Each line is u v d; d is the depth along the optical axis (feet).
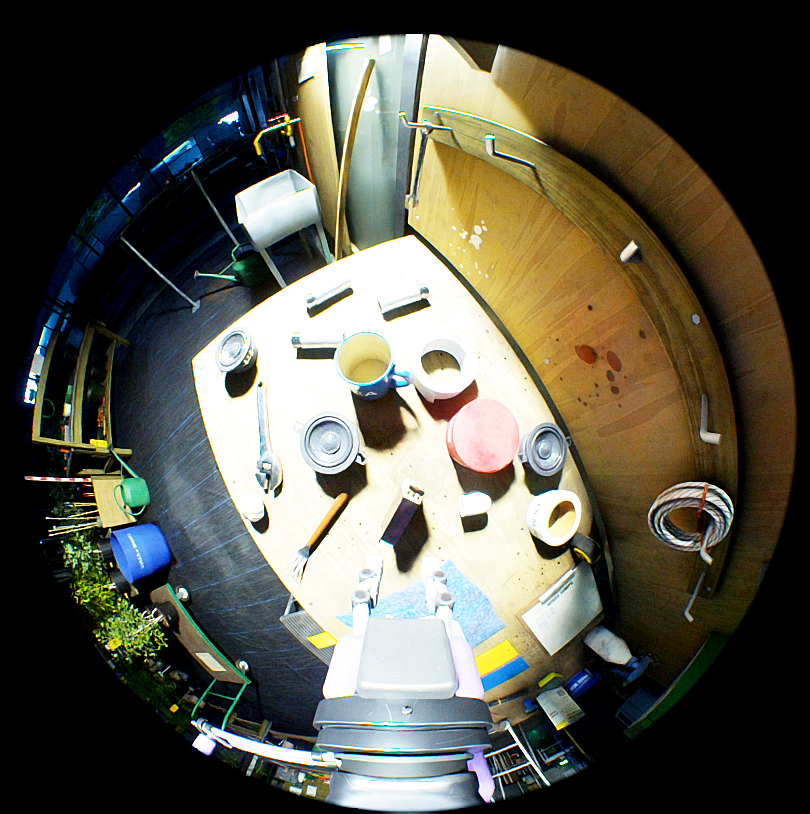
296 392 1.207
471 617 1.082
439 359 1.289
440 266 1.396
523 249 0.782
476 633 1.062
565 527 1.093
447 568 1.127
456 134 0.403
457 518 1.176
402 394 1.246
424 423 1.233
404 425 1.225
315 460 1.010
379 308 1.302
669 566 0.509
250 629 3.083
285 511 1.112
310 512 1.124
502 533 1.179
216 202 5.010
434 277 1.376
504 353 1.329
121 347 3.634
